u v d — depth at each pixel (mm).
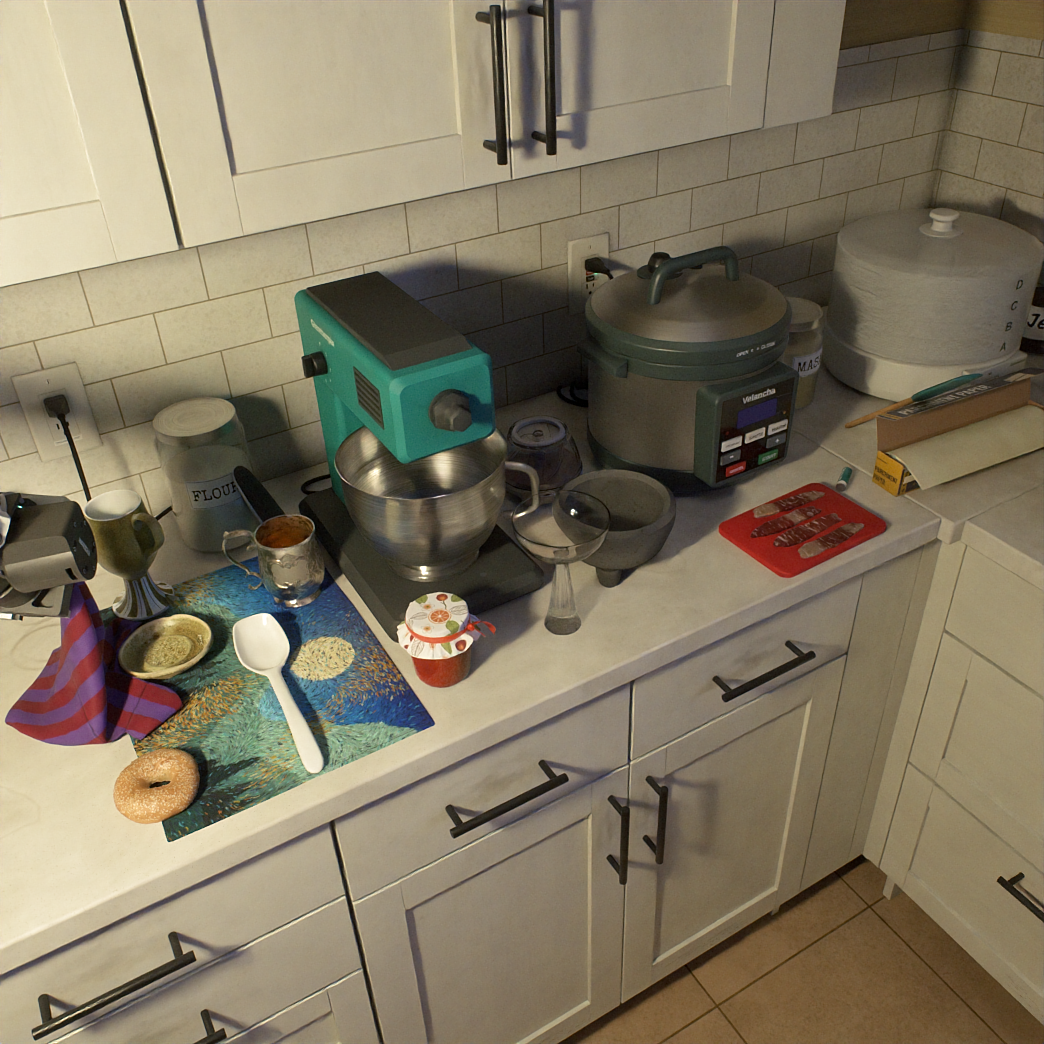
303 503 1428
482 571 1276
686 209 1703
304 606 1282
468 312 1579
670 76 1188
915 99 1856
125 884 950
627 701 1247
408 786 1110
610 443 1461
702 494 1463
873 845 1846
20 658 1222
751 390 1341
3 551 840
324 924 1151
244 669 1188
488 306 1592
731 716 1393
